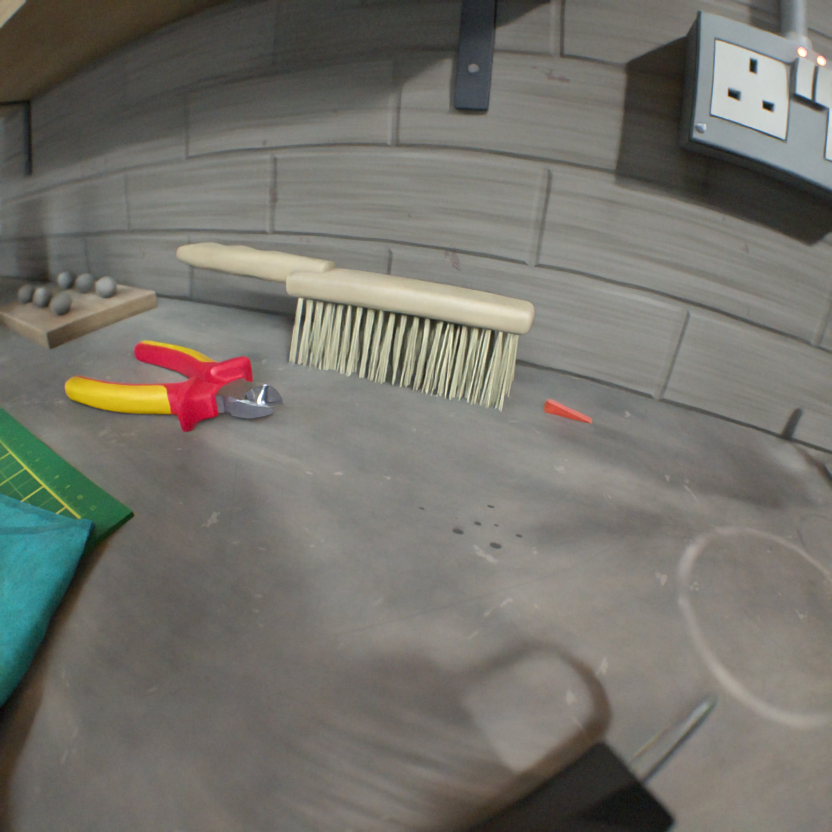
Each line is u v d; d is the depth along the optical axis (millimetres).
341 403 259
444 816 82
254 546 159
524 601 146
